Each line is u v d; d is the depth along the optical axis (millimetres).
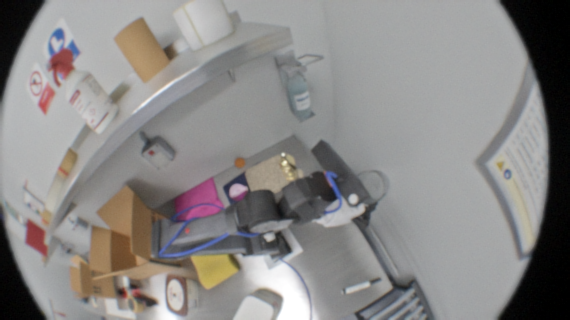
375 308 815
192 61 227
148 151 524
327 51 569
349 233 519
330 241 524
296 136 868
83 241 725
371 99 509
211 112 590
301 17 438
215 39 266
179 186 791
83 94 170
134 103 224
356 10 318
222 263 536
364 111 585
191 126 595
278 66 517
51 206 207
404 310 437
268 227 258
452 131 242
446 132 263
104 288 437
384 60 356
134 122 205
